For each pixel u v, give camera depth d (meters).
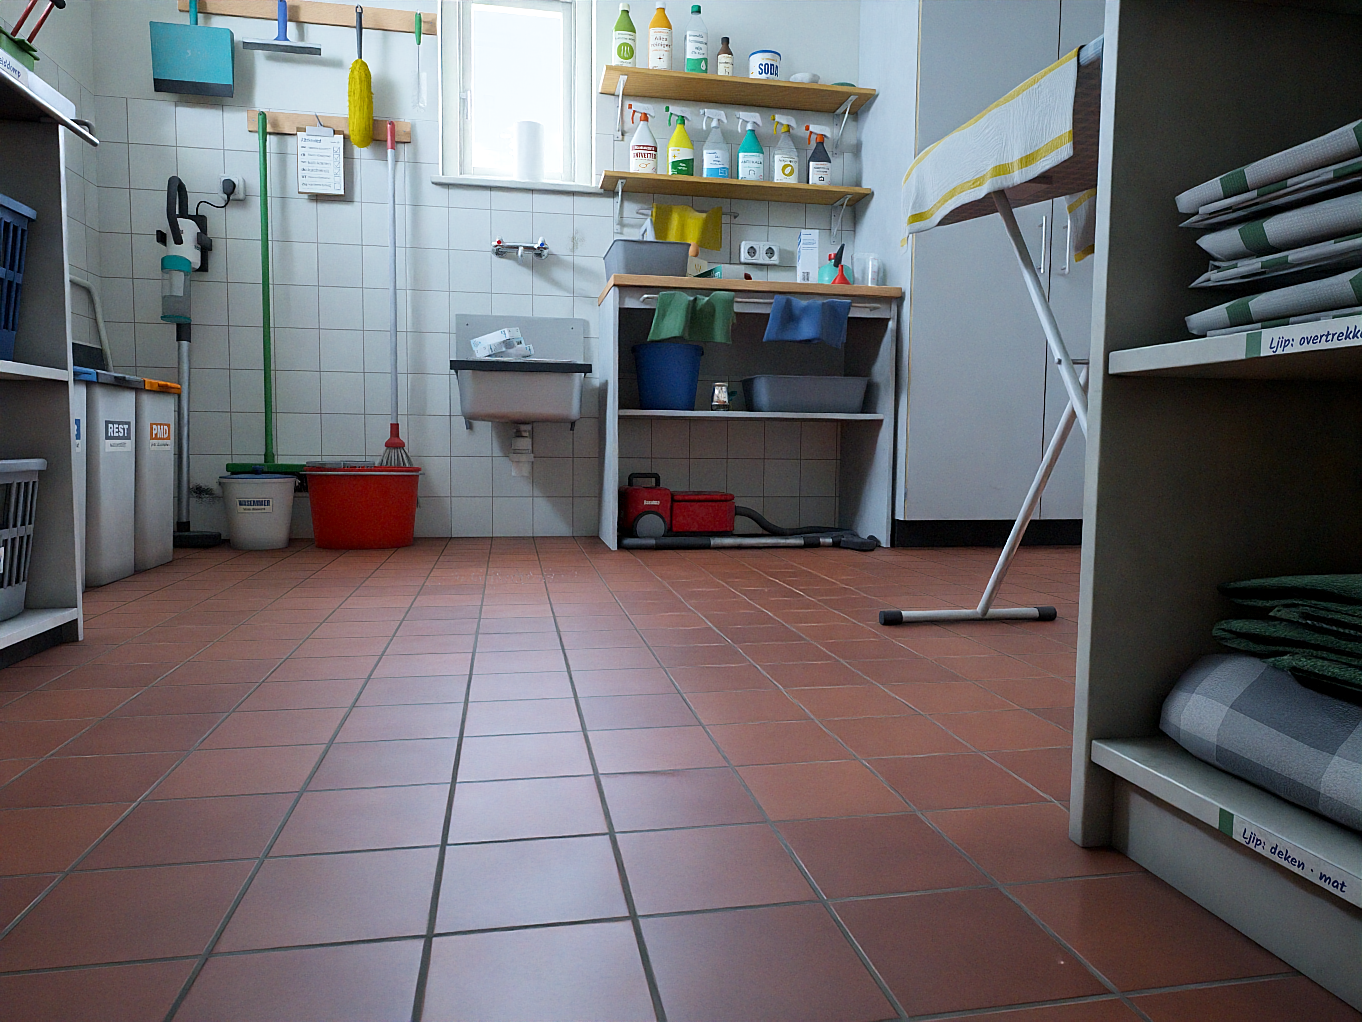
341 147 3.161
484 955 0.632
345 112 3.188
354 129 3.098
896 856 0.791
